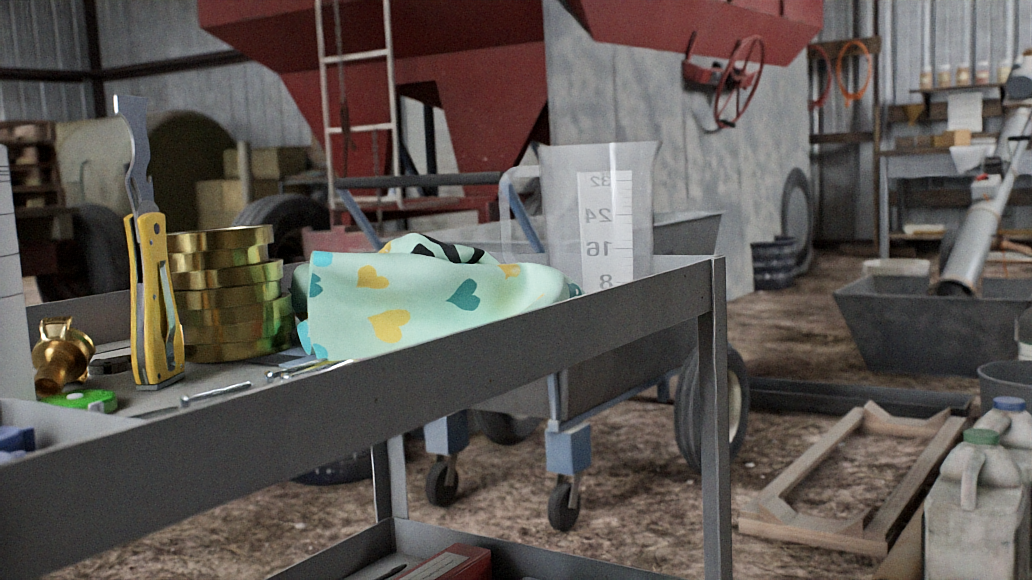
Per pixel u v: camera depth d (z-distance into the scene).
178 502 0.446
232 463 0.471
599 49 4.762
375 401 0.554
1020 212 7.882
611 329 0.782
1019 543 1.859
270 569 2.405
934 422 3.142
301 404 0.507
